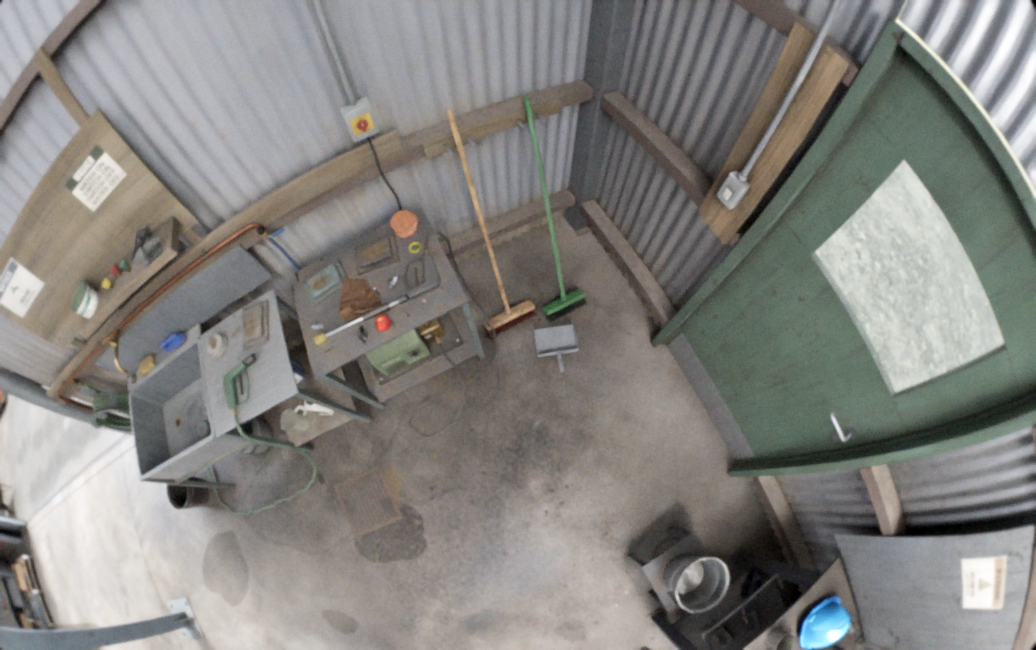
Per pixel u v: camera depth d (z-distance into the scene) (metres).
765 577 1.465
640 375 2.174
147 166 0.711
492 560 1.807
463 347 2.119
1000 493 0.313
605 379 2.171
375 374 2.036
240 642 1.471
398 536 1.852
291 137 1.123
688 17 0.923
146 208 0.806
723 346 1.676
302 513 1.878
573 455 2.017
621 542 1.825
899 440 0.766
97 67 0.378
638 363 2.201
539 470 1.990
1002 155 0.193
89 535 1.538
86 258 0.714
